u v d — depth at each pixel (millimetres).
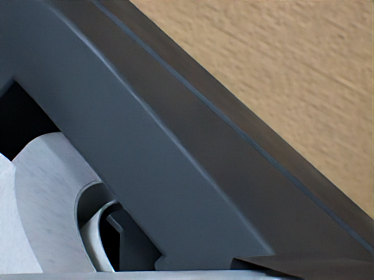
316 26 152
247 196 121
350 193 157
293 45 153
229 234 118
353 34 151
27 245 108
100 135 125
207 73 154
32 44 127
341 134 155
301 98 155
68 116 127
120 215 131
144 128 122
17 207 112
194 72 146
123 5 148
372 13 149
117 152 124
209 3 155
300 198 130
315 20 152
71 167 131
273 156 136
